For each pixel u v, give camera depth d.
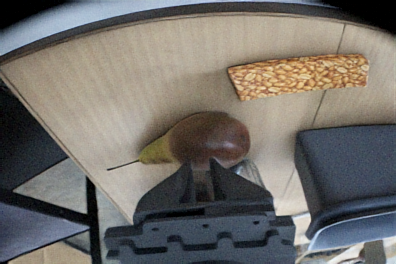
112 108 0.224
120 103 0.219
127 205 0.452
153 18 0.122
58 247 2.569
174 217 0.127
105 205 2.280
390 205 0.236
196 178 0.395
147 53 0.161
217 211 0.131
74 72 0.166
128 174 0.356
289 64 0.171
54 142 1.104
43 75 0.159
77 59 0.152
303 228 0.724
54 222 0.968
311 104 0.243
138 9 0.091
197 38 0.149
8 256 1.254
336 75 0.180
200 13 0.121
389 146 0.260
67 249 2.753
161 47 0.156
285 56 0.172
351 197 0.254
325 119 0.271
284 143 0.322
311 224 0.292
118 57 0.160
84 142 0.269
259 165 0.376
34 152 1.138
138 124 0.257
